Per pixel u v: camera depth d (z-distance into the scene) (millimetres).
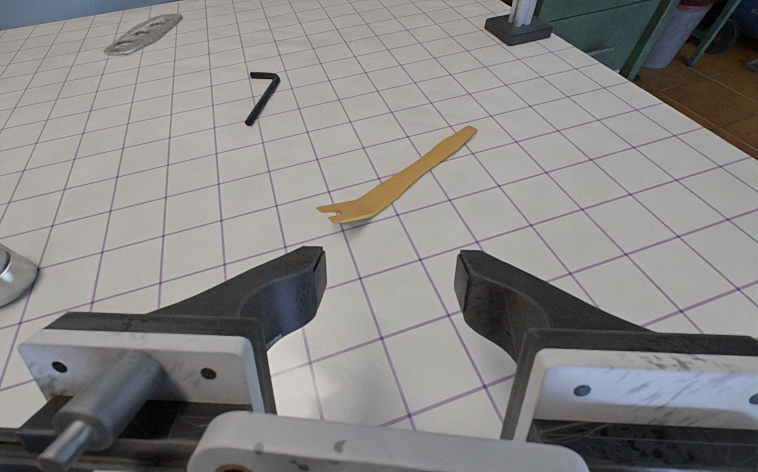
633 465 53
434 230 242
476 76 367
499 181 269
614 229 235
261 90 372
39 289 229
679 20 1658
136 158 310
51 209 275
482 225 243
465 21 454
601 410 59
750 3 1710
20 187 294
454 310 205
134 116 353
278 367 189
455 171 278
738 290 203
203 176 290
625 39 1187
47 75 420
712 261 216
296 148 307
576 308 88
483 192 262
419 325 200
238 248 241
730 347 60
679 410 58
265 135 321
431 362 187
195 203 271
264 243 243
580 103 327
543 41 408
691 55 1813
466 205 255
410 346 193
